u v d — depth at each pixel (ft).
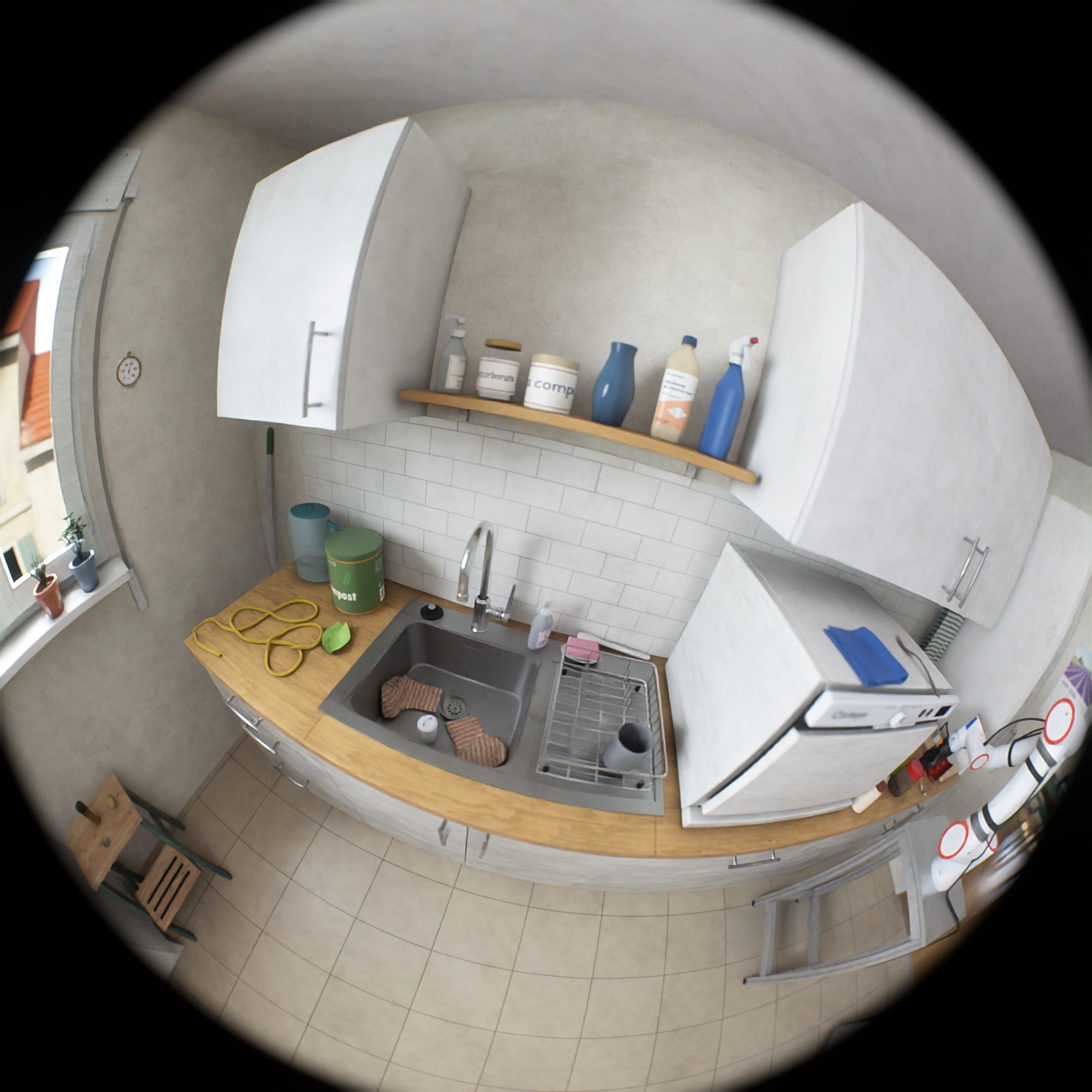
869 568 1.326
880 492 1.154
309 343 1.261
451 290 2.114
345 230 1.075
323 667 2.133
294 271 1.192
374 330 1.571
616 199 1.587
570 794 1.722
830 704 0.900
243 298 1.277
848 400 1.041
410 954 1.454
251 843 1.854
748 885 2.458
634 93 0.863
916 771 1.180
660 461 2.420
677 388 1.884
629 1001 1.054
